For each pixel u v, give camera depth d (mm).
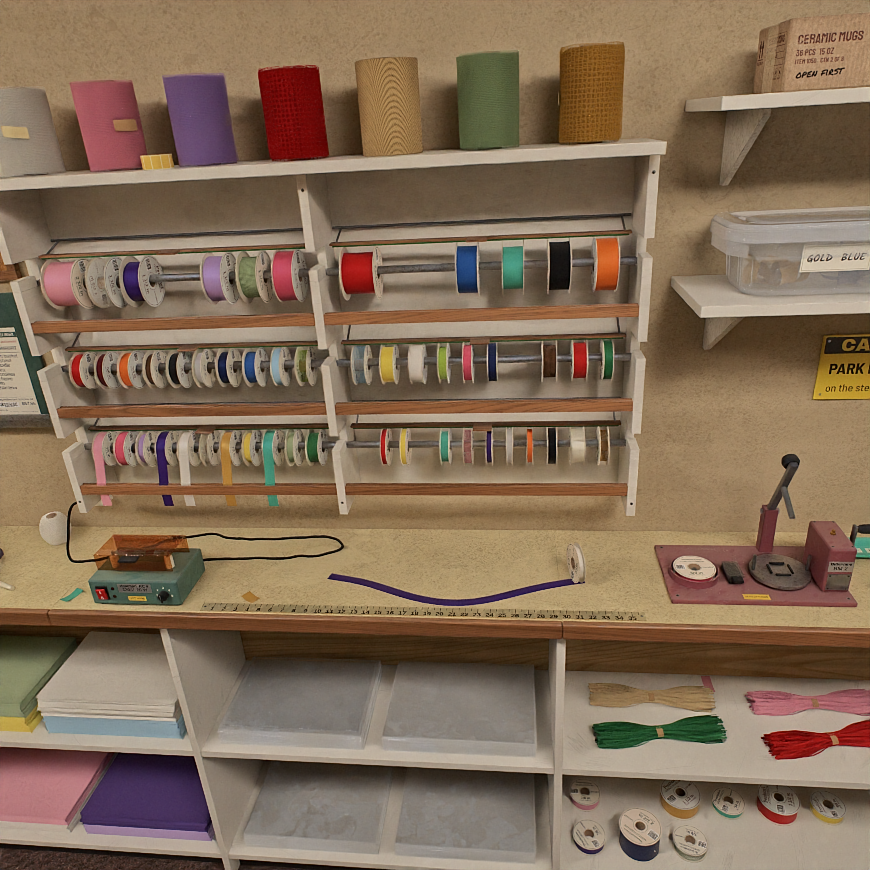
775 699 1676
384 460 1515
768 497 1586
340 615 1433
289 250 1459
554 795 1602
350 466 1574
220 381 1482
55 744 1718
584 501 1641
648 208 1219
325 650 1907
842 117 1262
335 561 1611
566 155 1152
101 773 2049
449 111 1327
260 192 1417
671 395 1512
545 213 1375
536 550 1605
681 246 1383
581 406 1383
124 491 1584
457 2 1252
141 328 1414
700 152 1310
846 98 1034
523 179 1354
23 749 2104
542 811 1884
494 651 1846
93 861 1934
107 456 1595
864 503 1568
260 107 1360
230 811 1841
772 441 1530
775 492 1440
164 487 1568
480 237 1335
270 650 1929
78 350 1526
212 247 1411
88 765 2037
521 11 1248
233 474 1701
